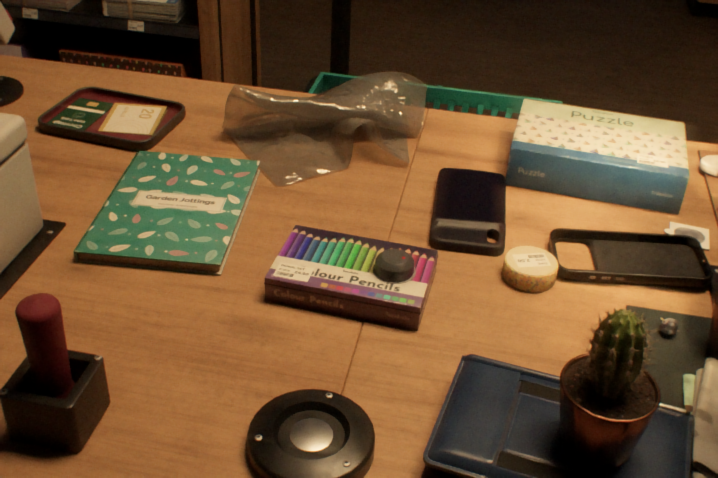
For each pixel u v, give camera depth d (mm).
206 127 1109
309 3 4206
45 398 635
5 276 828
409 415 704
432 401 718
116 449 662
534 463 619
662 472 614
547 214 968
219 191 954
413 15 4126
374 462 662
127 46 2569
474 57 3725
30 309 609
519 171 1003
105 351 752
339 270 818
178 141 1074
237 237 906
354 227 930
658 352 777
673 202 972
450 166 1050
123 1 2373
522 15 4188
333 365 750
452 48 3800
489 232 933
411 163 1057
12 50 2549
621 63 3736
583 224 954
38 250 865
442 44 3834
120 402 703
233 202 936
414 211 962
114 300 811
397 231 927
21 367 661
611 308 832
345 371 744
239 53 2630
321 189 993
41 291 818
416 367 752
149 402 704
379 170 1035
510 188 1012
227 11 2463
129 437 672
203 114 1139
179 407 701
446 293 841
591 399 593
